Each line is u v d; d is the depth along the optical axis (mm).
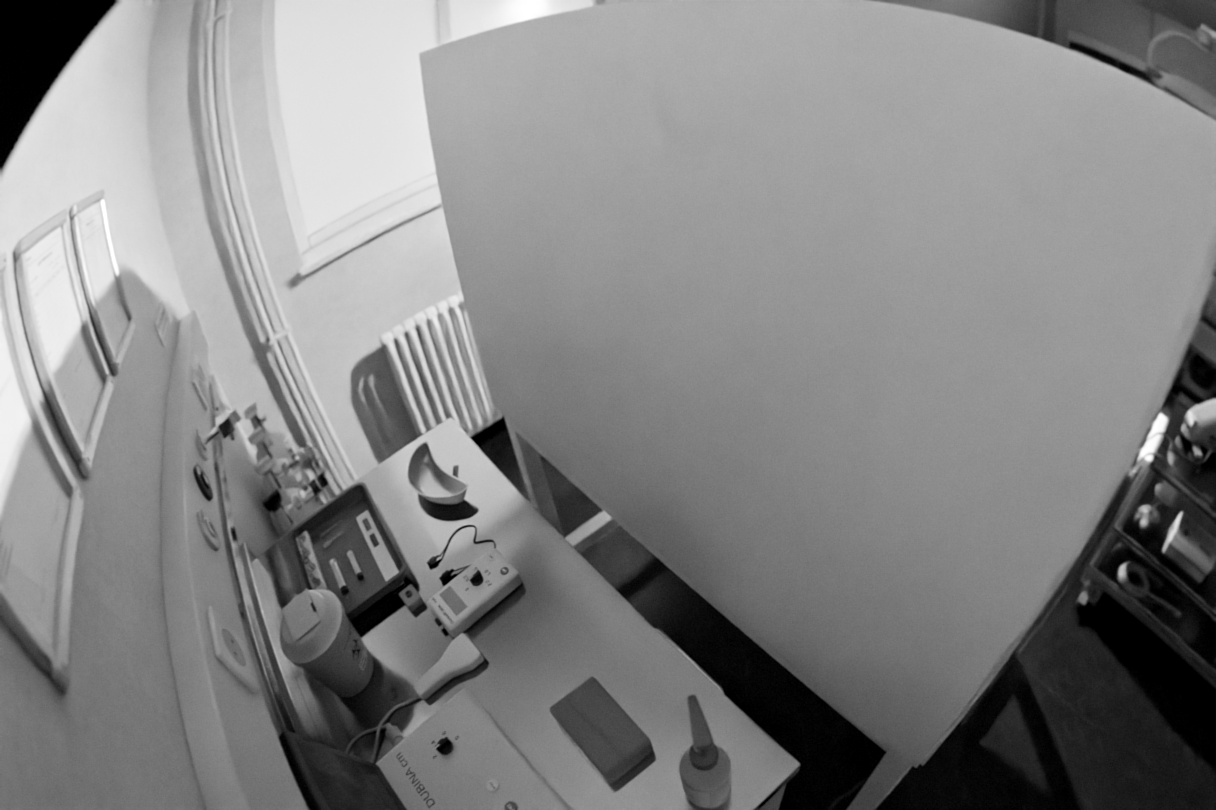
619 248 678
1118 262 293
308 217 1452
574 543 1886
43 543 190
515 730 819
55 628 181
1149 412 342
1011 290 371
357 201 1569
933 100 310
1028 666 1859
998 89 270
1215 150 182
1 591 99
